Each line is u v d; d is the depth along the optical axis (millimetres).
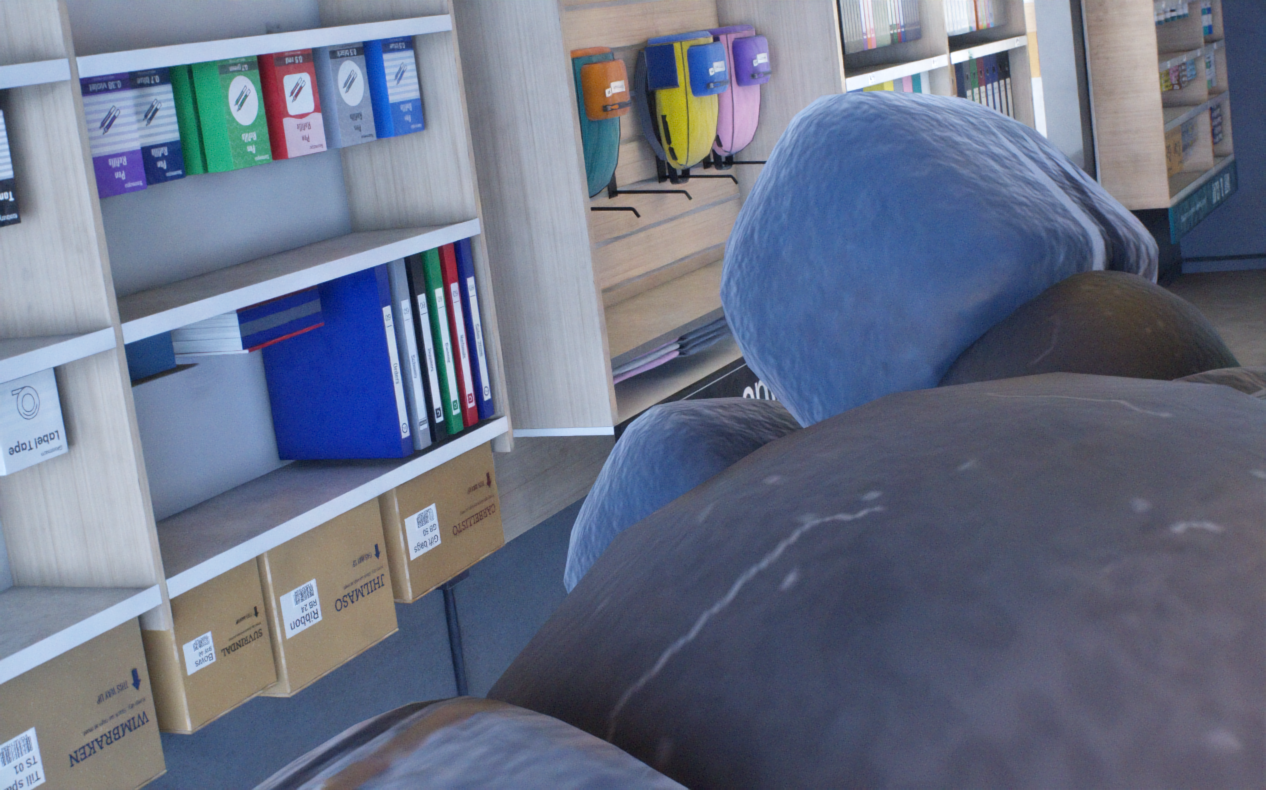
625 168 4336
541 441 3959
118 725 2510
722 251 4796
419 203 3355
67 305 2516
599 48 3954
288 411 3178
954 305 84
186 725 2639
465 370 3275
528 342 3623
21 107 2476
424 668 3620
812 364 90
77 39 2815
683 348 3960
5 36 2462
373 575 3039
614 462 102
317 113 3011
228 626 2716
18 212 2453
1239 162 10014
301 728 3275
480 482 3339
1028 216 85
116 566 2579
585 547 103
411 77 3257
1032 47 8448
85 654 2459
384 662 3503
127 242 2902
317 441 3166
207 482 3053
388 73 3192
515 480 3861
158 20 2977
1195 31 9322
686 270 4606
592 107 3878
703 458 97
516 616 3928
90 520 2581
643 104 4371
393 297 3104
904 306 85
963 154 87
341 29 2965
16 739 2341
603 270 4226
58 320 2528
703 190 4707
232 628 2724
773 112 4815
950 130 89
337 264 2939
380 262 3042
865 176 87
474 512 3317
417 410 3139
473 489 3317
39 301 2535
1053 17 8286
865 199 87
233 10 3144
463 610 3749
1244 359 7965
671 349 3857
